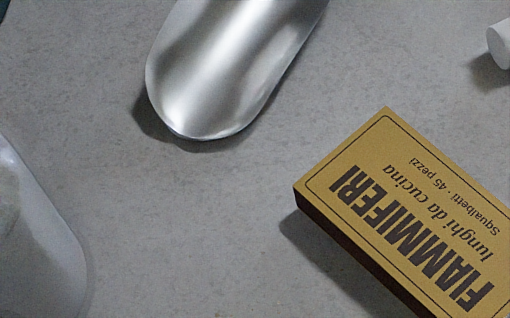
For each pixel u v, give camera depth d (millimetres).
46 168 469
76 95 485
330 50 496
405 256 427
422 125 478
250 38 496
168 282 445
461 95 485
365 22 503
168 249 452
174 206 461
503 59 479
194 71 482
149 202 461
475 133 476
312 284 444
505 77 489
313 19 489
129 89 487
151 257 450
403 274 423
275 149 473
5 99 485
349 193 439
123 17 504
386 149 448
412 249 428
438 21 503
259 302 441
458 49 496
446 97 484
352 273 447
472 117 480
